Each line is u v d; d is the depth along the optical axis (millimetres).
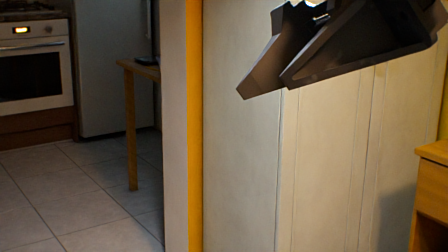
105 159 3665
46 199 3088
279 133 1709
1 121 3638
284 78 318
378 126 1928
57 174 3421
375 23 329
